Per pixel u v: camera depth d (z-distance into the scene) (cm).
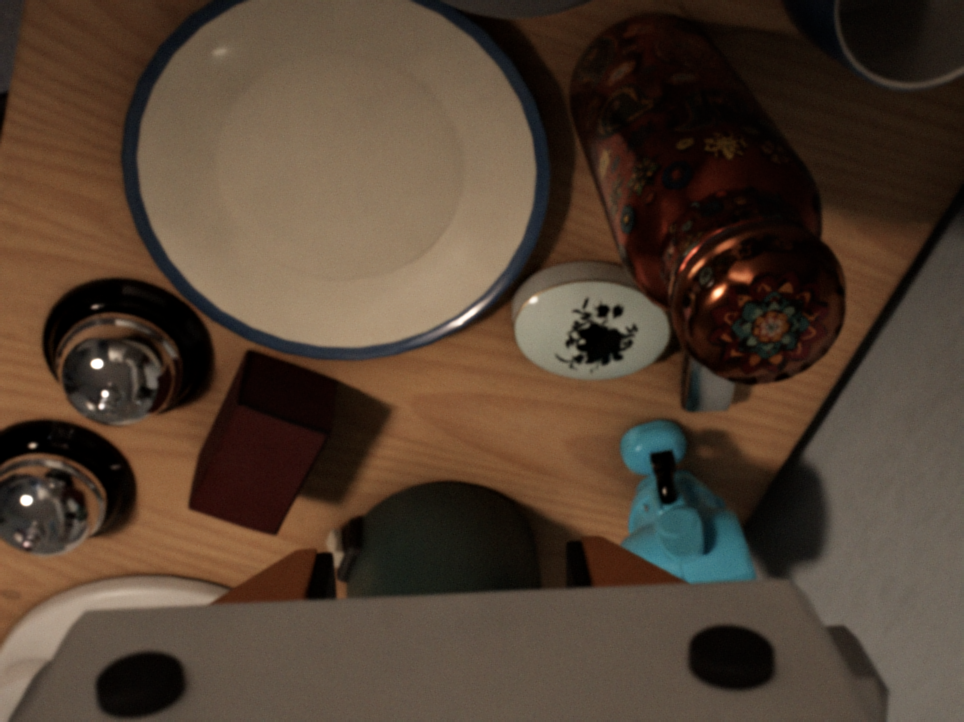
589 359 59.1
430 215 57.2
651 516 60.7
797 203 40.0
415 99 53.9
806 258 35.7
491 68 52.3
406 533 63.4
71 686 8.4
